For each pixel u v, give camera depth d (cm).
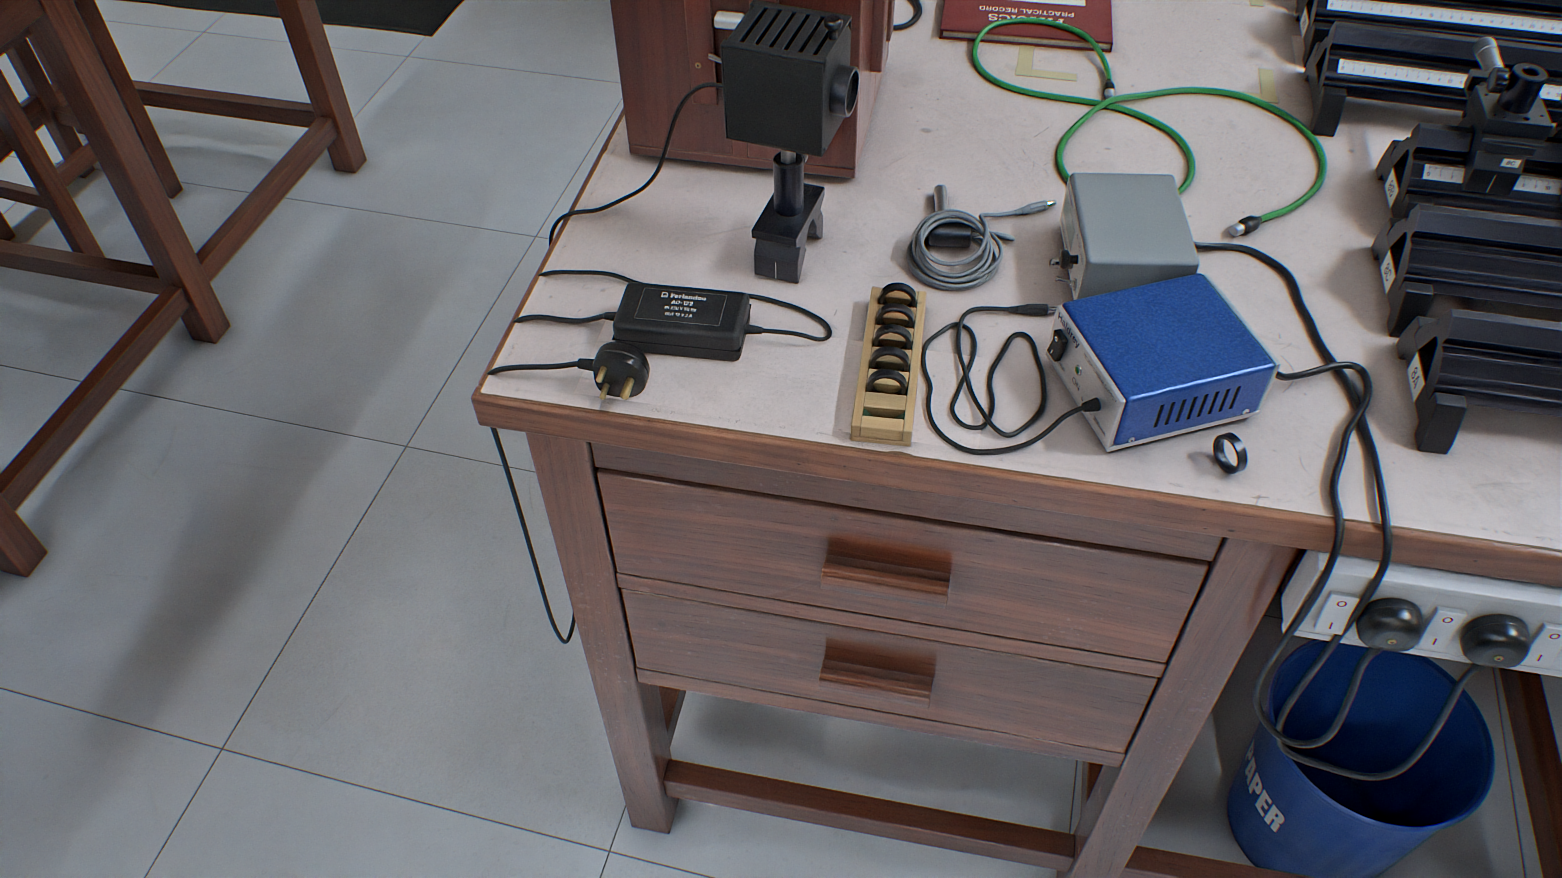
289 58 294.0
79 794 163.0
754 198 108.3
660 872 154.8
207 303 219.5
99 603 184.6
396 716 170.7
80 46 179.1
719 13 97.4
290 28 234.5
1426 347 88.5
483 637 179.5
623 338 93.5
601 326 97.1
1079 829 140.2
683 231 105.3
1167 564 93.8
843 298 98.9
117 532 194.0
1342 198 107.2
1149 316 87.9
